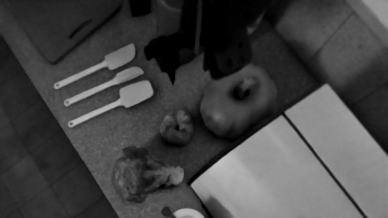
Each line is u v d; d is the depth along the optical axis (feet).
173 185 1.972
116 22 2.102
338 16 1.467
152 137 2.013
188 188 1.953
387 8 1.270
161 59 1.084
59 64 2.169
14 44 2.247
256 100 1.585
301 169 1.294
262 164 1.366
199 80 1.972
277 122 1.317
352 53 1.520
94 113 2.068
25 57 2.224
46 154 5.376
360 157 1.235
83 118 2.084
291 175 1.313
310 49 1.745
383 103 1.532
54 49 2.143
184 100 1.985
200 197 1.874
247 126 1.645
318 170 1.275
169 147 1.989
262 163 1.365
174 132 1.901
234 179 1.483
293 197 1.323
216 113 1.674
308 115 1.280
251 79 1.488
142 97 1.988
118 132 2.060
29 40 2.225
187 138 1.903
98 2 2.096
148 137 2.019
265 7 0.766
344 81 1.666
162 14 1.587
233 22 0.781
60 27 2.142
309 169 1.285
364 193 1.226
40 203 5.351
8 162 5.513
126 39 2.082
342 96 1.740
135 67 2.025
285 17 1.769
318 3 1.522
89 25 2.101
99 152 2.078
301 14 1.656
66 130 2.133
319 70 1.778
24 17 2.201
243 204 1.505
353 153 1.241
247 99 1.610
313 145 1.271
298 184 1.306
